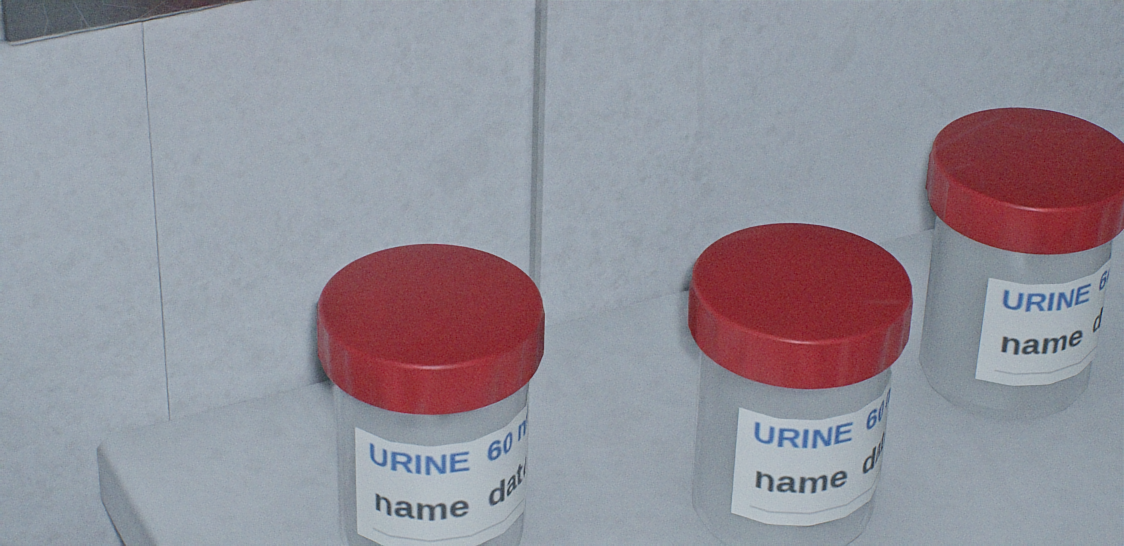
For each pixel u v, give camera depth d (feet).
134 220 2.036
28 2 1.854
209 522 2.026
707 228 2.305
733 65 2.224
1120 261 2.376
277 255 2.114
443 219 2.170
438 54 2.083
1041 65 2.385
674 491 2.075
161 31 1.961
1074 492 2.087
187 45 1.977
